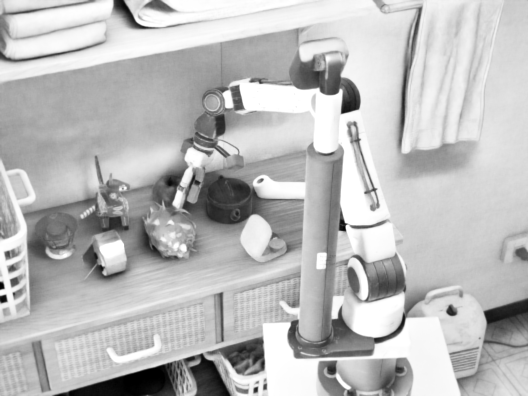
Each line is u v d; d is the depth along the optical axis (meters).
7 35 1.455
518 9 2.078
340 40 1.257
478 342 2.508
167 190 1.885
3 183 1.727
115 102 1.839
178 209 1.815
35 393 1.761
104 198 1.834
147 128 1.904
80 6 1.456
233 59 1.880
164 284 1.754
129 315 1.711
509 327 2.757
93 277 1.768
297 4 1.630
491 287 2.669
